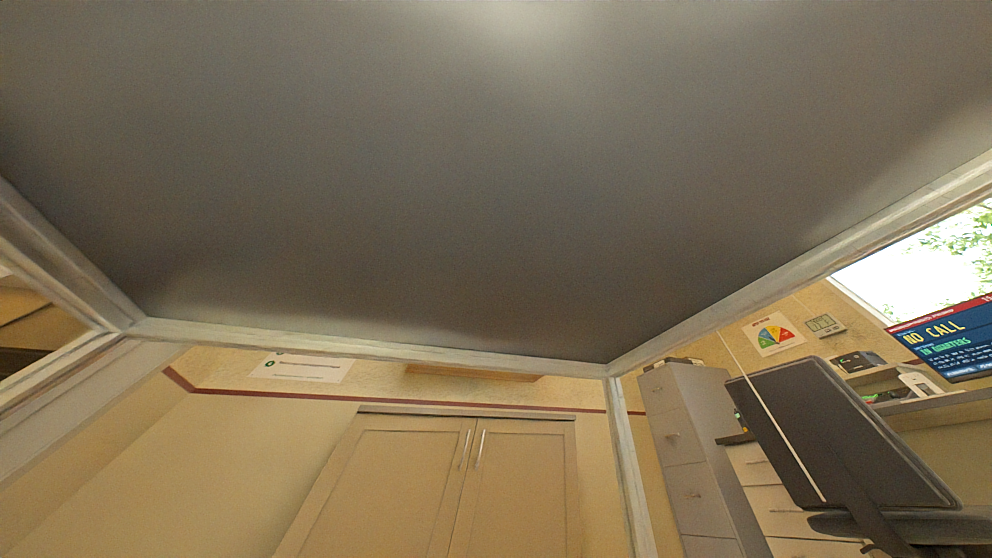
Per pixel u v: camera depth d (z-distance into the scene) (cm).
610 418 79.2
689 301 63.4
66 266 44.5
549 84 29.1
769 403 98.3
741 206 42.7
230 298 55.8
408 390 167.5
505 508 115.2
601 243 47.8
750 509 142.8
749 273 56.1
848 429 80.8
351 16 24.5
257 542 106.5
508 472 125.4
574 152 35.0
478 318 65.7
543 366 83.0
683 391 191.3
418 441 123.1
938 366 126.6
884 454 73.8
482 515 111.0
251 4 23.7
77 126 30.5
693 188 39.8
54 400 92.5
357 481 106.5
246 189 37.2
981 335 120.0
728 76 29.2
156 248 44.7
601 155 35.4
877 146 35.9
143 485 107.9
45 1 23.1
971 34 27.2
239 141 32.4
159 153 33.1
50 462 88.6
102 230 41.5
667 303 63.7
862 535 74.2
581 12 24.9
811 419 88.0
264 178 36.1
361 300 58.1
